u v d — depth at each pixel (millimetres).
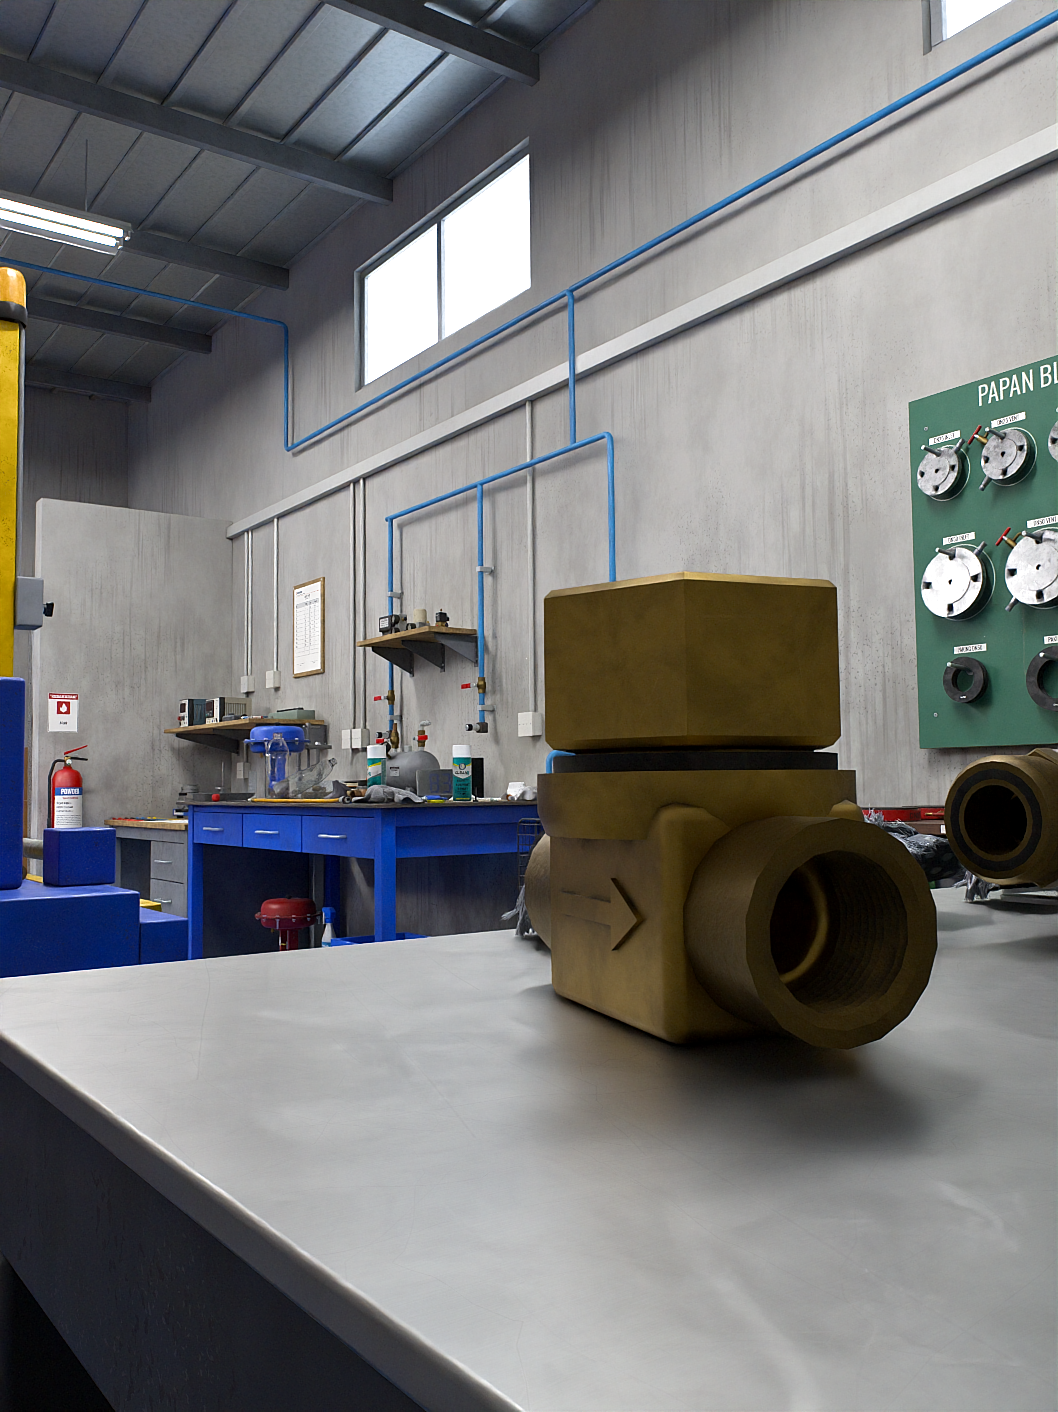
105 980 258
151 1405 150
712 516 3574
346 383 5595
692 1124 144
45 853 1306
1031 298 2742
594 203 4088
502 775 4444
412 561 5039
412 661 5005
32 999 235
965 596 2773
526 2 4129
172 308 6720
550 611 208
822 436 3236
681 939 186
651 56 3865
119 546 6331
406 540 5086
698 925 181
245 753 6418
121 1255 161
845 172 3198
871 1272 100
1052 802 293
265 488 6342
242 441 6625
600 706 201
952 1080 164
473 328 4699
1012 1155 131
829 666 200
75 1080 169
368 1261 103
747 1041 190
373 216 5420
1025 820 325
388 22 4033
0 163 5148
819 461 3242
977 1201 116
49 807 5941
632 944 197
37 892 1194
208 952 5287
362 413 5453
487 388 4604
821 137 3270
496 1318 92
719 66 3606
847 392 3171
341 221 5664
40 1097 198
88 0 4093
